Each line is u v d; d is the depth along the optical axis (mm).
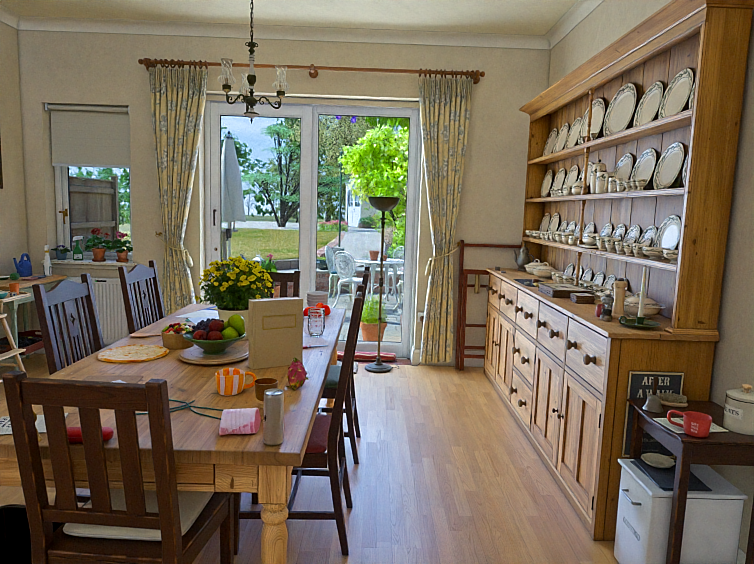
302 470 2748
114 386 1442
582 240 3862
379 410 4122
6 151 4870
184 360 2441
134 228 5200
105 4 4517
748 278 2269
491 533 2586
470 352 5366
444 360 5248
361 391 4538
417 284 5290
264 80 5040
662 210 2891
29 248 5216
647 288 3023
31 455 1516
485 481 3085
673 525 2074
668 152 2826
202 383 2190
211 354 2500
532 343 3637
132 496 1536
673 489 2126
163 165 4992
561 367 3067
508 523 2674
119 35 4980
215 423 1795
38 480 1549
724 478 2241
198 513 1775
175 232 5076
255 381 1950
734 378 2337
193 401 1981
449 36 4970
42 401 1470
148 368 2363
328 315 3662
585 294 3218
